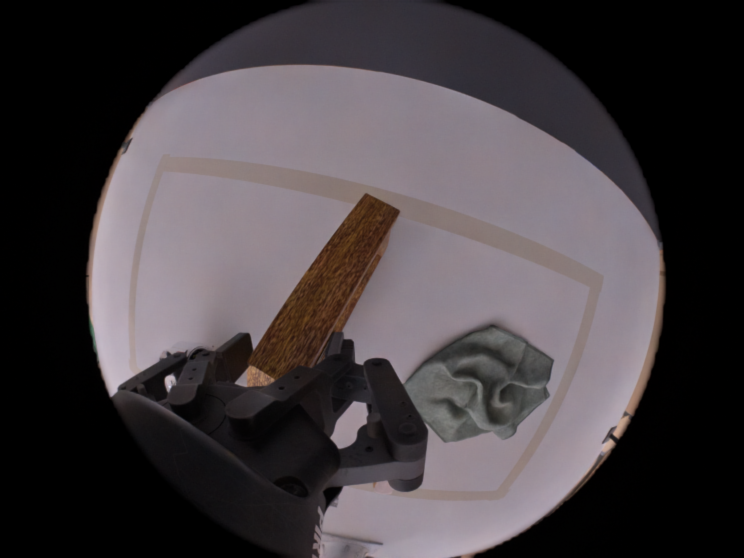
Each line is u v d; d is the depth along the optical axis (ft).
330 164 1.338
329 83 1.314
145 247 1.389
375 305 1.362
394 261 1.351
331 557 1.154
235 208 1.360
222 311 1.386
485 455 1.385
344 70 1.307
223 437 0.195
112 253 1.405
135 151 1.363
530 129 1.293
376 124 1.322
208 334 1.395
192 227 1.372
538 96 0.991
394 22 0.793
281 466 0.171
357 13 0.737
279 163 1.344
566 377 1.350
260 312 1.380
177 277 1.388
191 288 1.387
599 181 1.288
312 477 0.168
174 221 1.374
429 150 1.321
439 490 1.404
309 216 1.352
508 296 1.343
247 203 1.357
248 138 1.341
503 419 1.236
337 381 0.374
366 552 1.380
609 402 1.349
